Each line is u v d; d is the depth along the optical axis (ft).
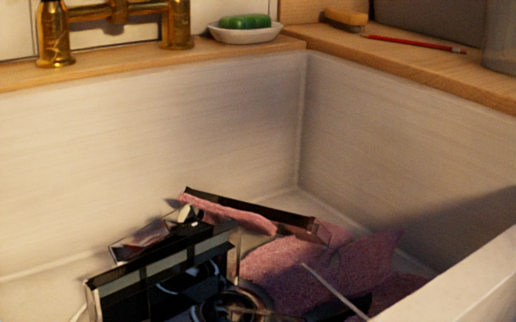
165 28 2.254
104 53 2.196
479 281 0.847
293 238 2.141
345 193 2.459
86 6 1.987
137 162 2.119
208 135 2.299
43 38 1.907
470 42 2.588
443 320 0.755
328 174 2.534
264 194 2.652
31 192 1.865
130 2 2.099
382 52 2.275
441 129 1.918
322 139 2.516
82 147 1.938
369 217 2.354
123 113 1.999
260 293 1.945
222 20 2.426
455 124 1.859
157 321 1.752
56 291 1.873
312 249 2.179
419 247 2.132
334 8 2.800
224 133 2.351
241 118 2.380
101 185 2.050
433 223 2.043
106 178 2.053
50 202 1.930
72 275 1.974
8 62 2.053
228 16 2.435
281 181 2.697
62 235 2.013
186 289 1.856
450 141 1.894
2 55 1.982
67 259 2.058
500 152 1.719
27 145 1.793
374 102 2.181
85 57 2.123
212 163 2.370
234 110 2.338
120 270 1.564
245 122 2.404
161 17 2.381
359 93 2.243
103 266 2.046
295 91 2.529
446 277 0.859
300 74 2.509
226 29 2.355
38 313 1.748
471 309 0.790
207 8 2.516
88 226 2.077
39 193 1.888
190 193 2.192
